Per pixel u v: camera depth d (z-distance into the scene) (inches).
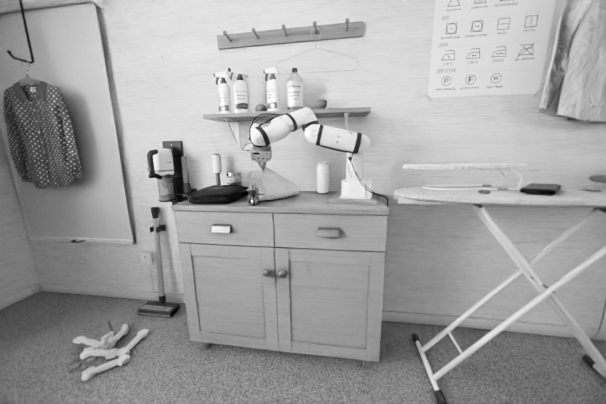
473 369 45.74
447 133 49.64
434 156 50.86
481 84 46.99
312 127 39.01
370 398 40.77
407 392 41.65
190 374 45.89
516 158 48.52
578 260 50.28
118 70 58.23
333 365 47.19
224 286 45.85
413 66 48.32
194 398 41.41
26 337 56.38
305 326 44.75
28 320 62.14
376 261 40.01
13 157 60.36
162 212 63.74
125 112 60.02
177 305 64.32
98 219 65.76
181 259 45.90
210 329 48.30
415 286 56.80
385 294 58.34
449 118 49.06
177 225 44.64
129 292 69.99
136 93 58.62
